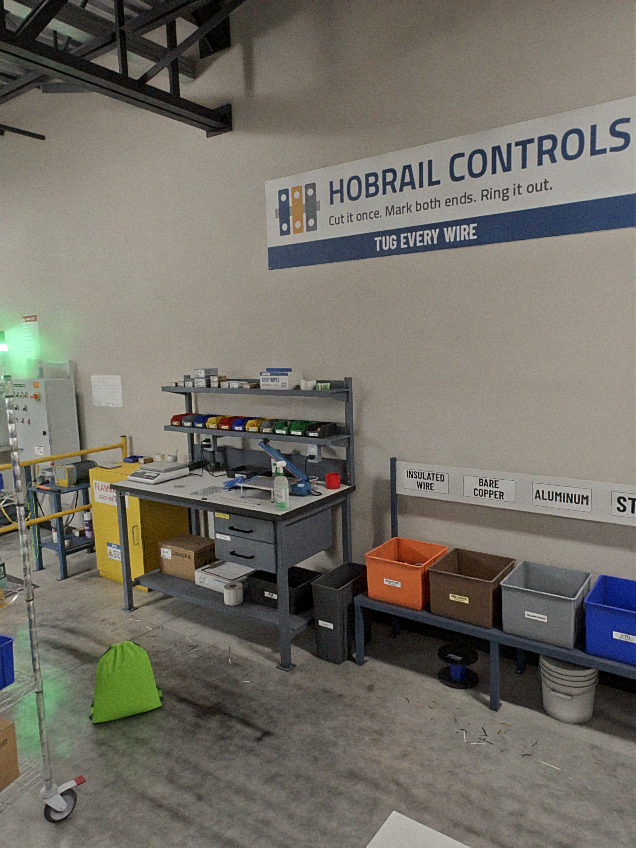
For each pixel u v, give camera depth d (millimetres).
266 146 3992
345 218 3711
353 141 3617
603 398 2998
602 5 2788
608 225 2885
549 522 3230
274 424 3911
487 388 3333
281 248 4022
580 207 2945
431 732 2838
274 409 4240
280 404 4203
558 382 3112
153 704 3075
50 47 3170
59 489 4790
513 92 3060
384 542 3851
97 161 5008
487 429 3363
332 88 3654
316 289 3907
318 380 3882
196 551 4202
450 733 2827
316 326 3943
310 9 3672
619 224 2857
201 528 4839
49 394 5269
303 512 3483
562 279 3038
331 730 2876
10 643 2227
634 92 2759
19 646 3783
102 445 5470
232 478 4167
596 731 2808
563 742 2740
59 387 5341
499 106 3108
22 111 5531
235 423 4122
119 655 2984
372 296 3676
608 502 2972
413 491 3594
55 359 5731
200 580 4127
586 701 2850
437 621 3106
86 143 5061
